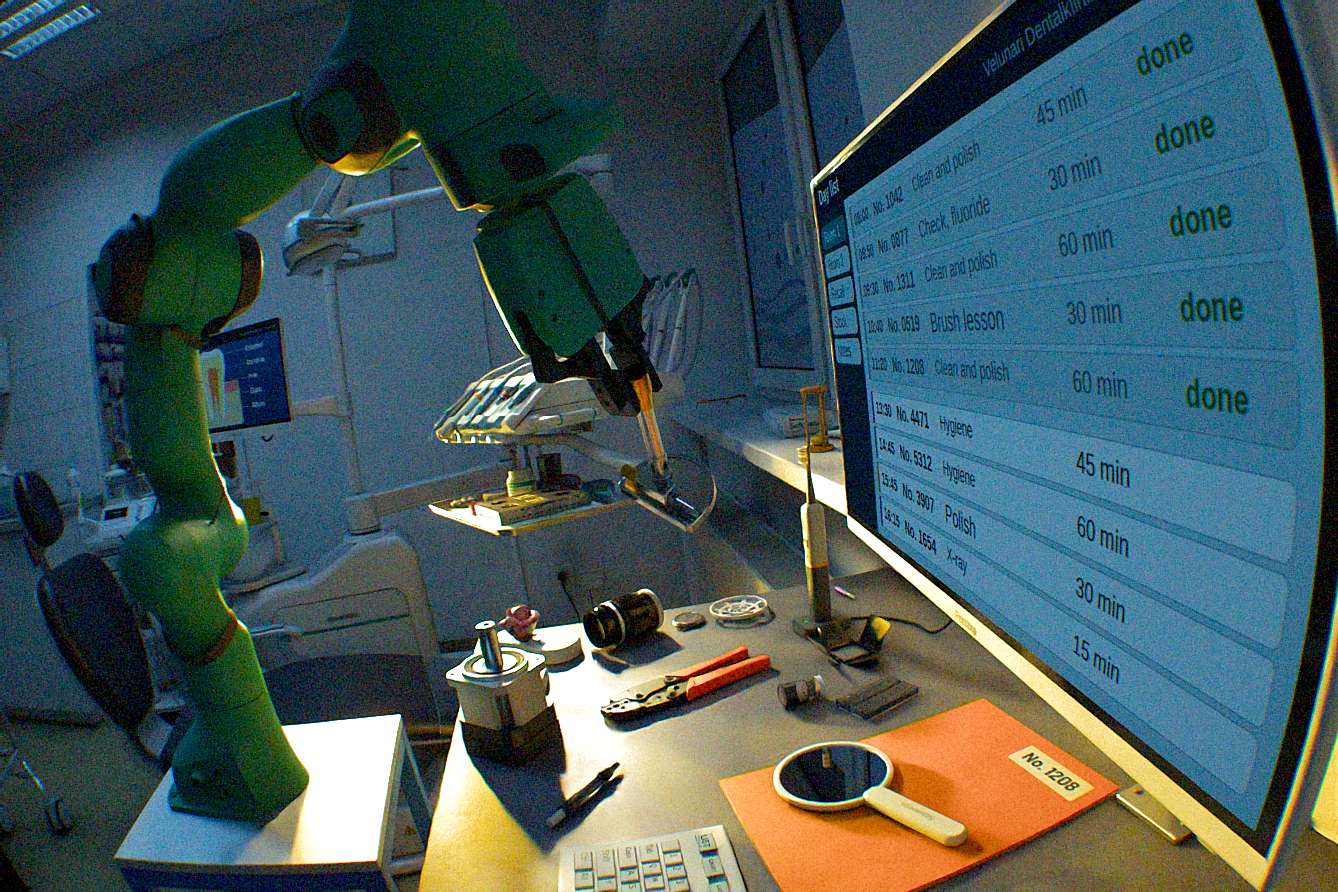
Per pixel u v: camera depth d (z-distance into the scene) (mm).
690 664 961
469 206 425
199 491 714
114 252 529
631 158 2769
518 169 397
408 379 2687
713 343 2897
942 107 336
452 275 2683
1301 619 141
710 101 2804
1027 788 550
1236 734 165
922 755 646
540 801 649
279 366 1720
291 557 2646
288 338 2574
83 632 1187
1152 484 216
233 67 2386
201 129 2389
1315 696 132
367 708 1481
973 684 781
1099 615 255
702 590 2342
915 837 520
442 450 2736
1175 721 200
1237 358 166
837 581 1221
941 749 650
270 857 590
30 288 2247
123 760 1788
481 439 1581
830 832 550
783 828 566
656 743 756
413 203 1940
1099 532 253
